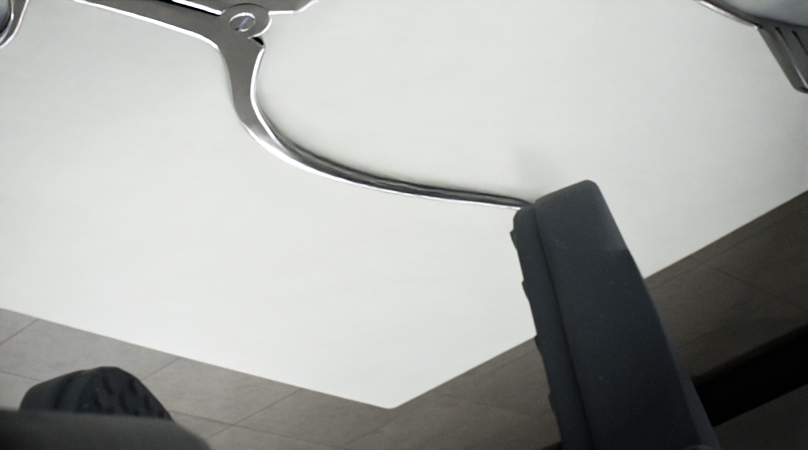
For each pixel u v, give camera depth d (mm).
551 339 139
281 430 2834
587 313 138
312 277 330
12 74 249
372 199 304
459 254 332
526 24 259
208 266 318
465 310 359
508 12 255
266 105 268
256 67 252
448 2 250
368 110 275
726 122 300
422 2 249
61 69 250
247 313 341
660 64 277
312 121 275
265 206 300
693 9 263
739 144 309
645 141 301
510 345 382
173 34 246
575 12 258
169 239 306
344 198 302
